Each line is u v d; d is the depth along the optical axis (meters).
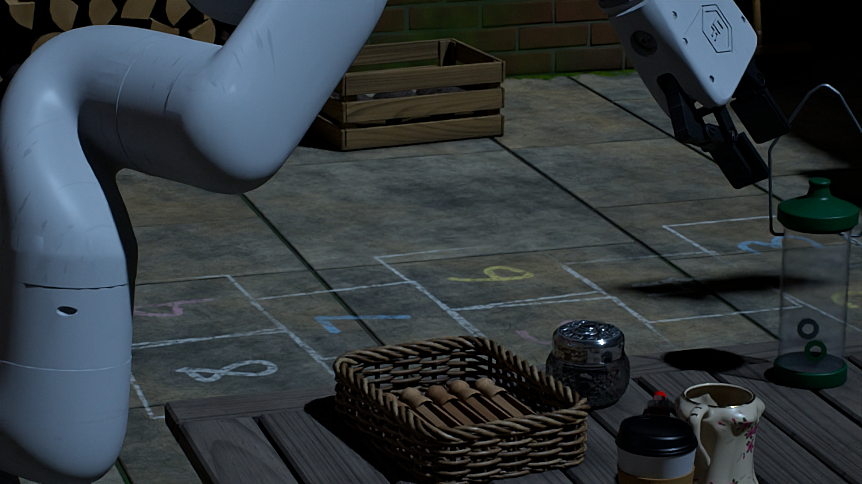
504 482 2.152
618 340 2.328
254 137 1.417
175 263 5.363
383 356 2.335
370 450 2.235
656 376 2.422
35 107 1.454
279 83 1.424
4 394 1.452
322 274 5.291
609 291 5.179
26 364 1.443
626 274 5.298
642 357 2.481
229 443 2.243
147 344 4.832
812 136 6.513
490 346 2.355
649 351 4.800
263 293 5.155
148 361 4.733
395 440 2.201
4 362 1.450
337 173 6.122
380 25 7.039
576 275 5.282
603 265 5.363
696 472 2.097
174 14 6.335
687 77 1.770
